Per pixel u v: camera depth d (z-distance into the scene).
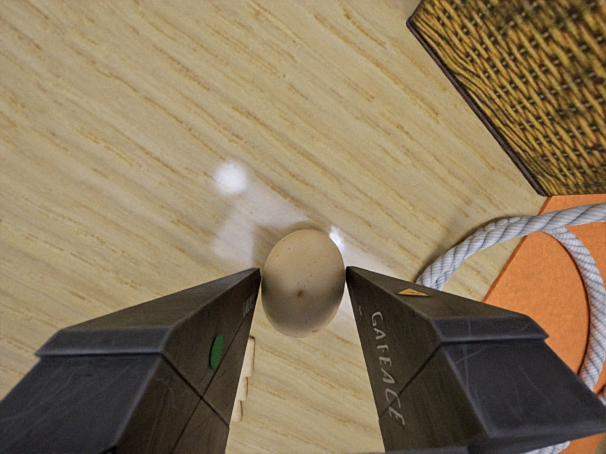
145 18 0.142
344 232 0.172
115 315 0.050
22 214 0.144
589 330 0.209
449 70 0.165
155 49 0.144
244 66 0.152
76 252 0.150
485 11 0.124
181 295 0.068
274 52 0.154
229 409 0.076
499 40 0.130
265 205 0.163
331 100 0.162
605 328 0.197
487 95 0.159
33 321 0.151
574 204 0.193
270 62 0.154
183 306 0.057
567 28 0.106
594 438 0.224
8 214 0.143
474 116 0.177
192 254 0.160
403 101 0.168
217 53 0.149
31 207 0.144
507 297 0.194
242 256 0.164
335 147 0.165
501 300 0.193
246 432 0.178
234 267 0.164
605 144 0.130
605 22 0.096
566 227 0.194
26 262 0.147
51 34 0.136
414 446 0.053
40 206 0.145
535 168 0.174
